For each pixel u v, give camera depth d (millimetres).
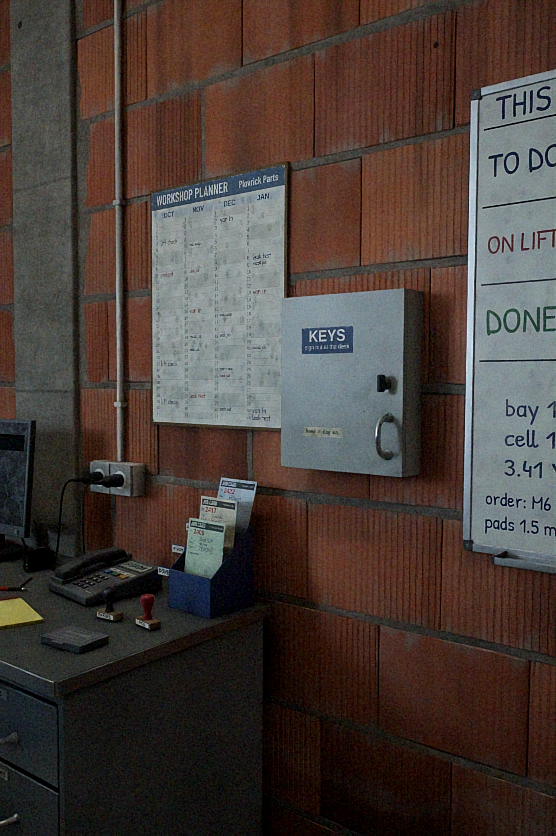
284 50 1719
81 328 2208
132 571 1858
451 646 1525
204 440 1924
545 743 1415
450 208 1488
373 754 1650
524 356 1393
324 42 1654
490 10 1422
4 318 2453
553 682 1401
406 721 1596
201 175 1897
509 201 1399
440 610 1542
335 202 1652
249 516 1746
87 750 1379
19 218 2344
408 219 1545
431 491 1537
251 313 1799
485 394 1443
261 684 1775
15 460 2100
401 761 1607
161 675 1518
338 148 1642
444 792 1548
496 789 1477
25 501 2070
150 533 2063
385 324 1493
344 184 1637
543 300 1368
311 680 1745
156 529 2048
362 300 1524
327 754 1726
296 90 1705
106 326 2143
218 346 1869
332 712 1713
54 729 1355
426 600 1556
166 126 1962
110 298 2126
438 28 1489
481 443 1452
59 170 2211
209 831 1650
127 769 1457
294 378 1637
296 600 1766
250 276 1797
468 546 1472
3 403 2476
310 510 1729
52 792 1366
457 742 1525
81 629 1530
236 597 1708
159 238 1982
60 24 2181
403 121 1543
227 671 1677
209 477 1918
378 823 1649
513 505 1418
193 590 1681
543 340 1371
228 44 1821
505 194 1403
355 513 1655
